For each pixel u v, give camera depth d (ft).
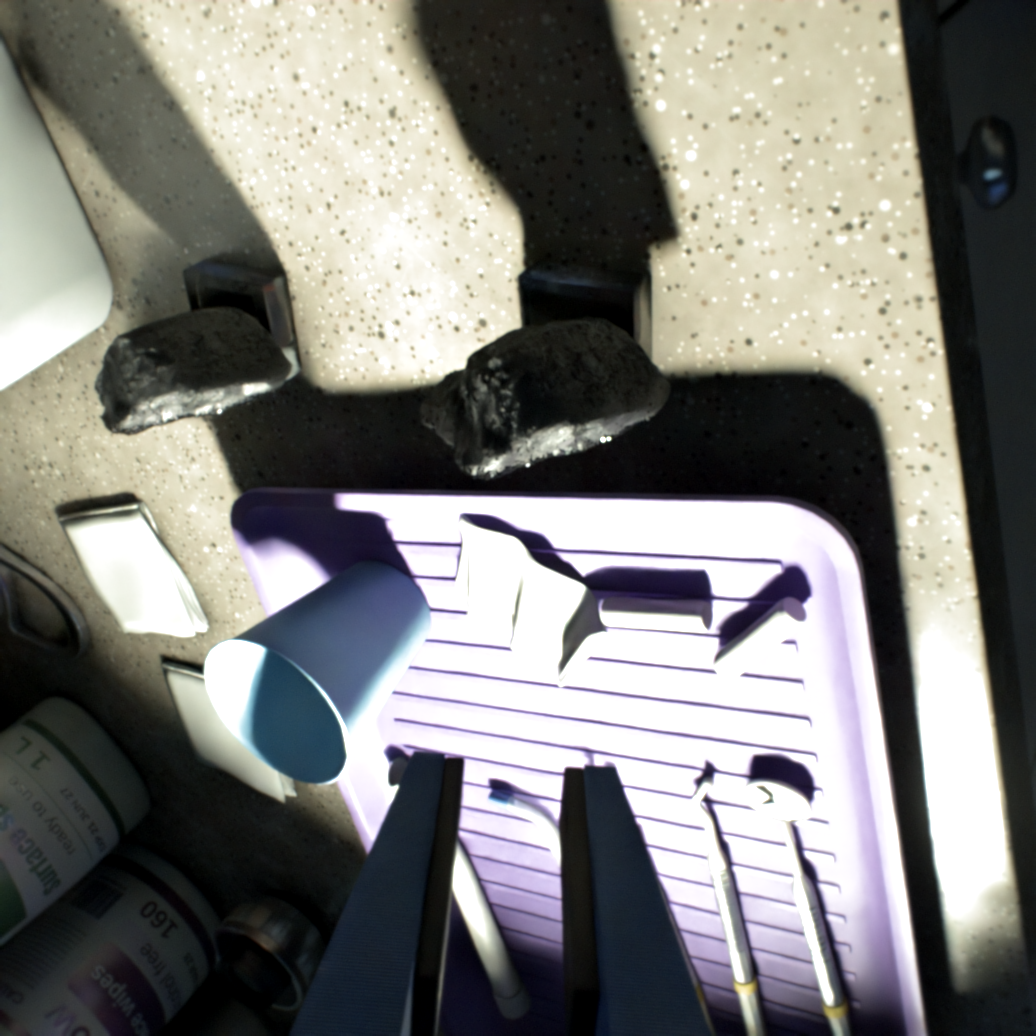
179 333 1.203
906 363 0.986
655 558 1.226
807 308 1.006
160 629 1.811
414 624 1.426
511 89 1.041
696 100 0.960
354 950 0.268
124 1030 2.113
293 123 1.187
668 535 1.205
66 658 2.028
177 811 2.168
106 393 1.216
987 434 1.104
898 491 1.053
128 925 2.179
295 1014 2.383
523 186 1.087
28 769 2.016
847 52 0.881
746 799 1.322
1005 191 1.341
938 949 1.332
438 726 1.585
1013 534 1.877
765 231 0.989
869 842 1.273
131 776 2.137
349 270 1.252
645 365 1.023
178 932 2.226
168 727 2.012
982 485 1.085
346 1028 0.242
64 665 2.092
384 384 1.314
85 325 1.434
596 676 1.373
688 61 0.947
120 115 1.306
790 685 1.222
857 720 1.179
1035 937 1.316
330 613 1.345
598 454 1.209
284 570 1.528
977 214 1.657
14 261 1.318
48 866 1.991
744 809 1.357
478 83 1.055
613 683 1.364
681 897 1.510
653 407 1.020
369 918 0.281
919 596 1.099
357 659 1.320
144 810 2.172
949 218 0.978
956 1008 1.368
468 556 1.344
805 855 1.345
